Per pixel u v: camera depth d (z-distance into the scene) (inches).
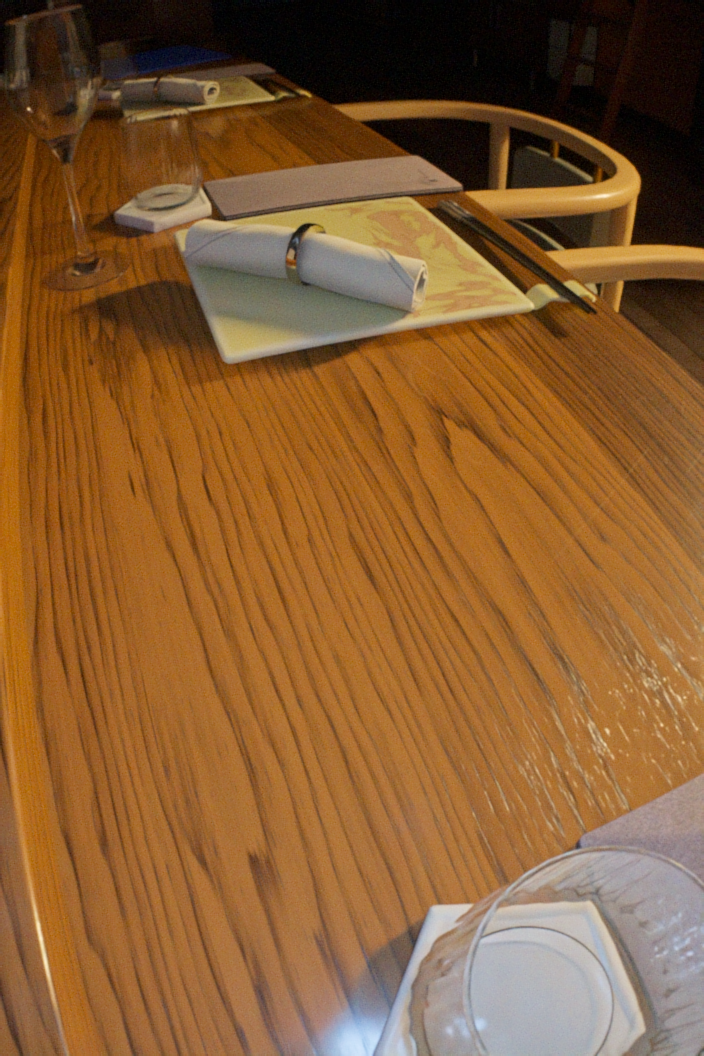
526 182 49.50
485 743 10.61
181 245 21.51
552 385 16.73
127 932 8.66
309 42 217.00
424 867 9.31
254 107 36.02
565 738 10.57
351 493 14.35
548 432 15.52
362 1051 7.50
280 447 15.34
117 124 35.56
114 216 24.20
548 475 14.58
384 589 12.71
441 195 25.30
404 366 17.29
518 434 15.48
